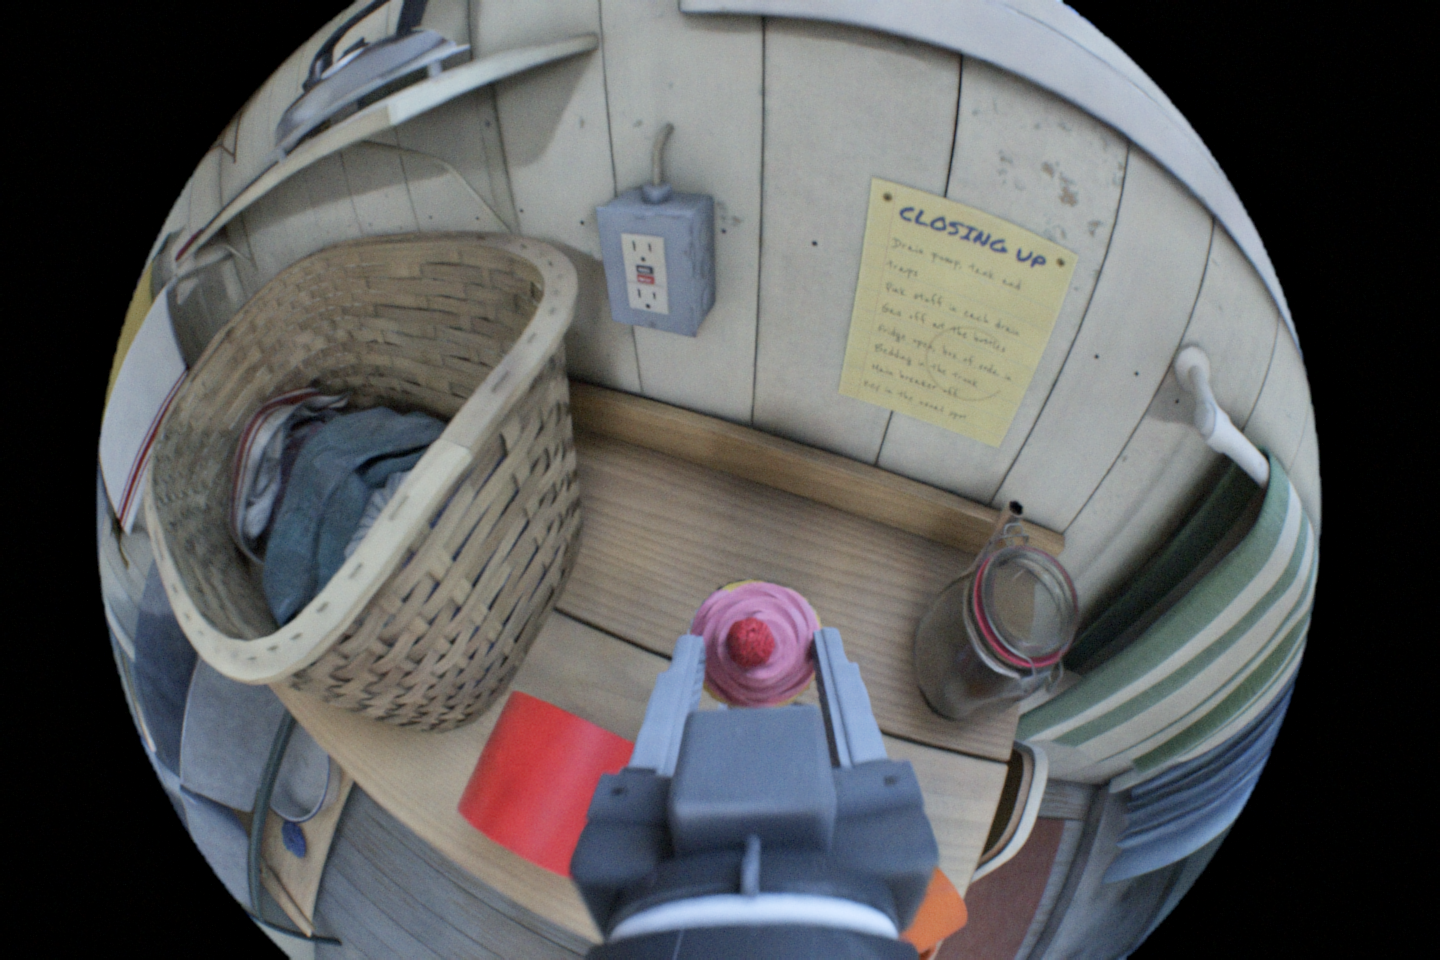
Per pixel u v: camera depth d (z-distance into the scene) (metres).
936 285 0.328
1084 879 0.764
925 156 0.257
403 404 0.625
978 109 0.209
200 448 0.411
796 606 0.243
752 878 0.073
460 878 0.963
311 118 0.185
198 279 0.544
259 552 0.511
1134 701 0.443
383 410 0.576
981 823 0.351
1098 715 0.509
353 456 0.469
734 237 0.369
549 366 0.330
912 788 0.110
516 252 0.360
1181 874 0.520
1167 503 0.348
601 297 0.467
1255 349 0.172
